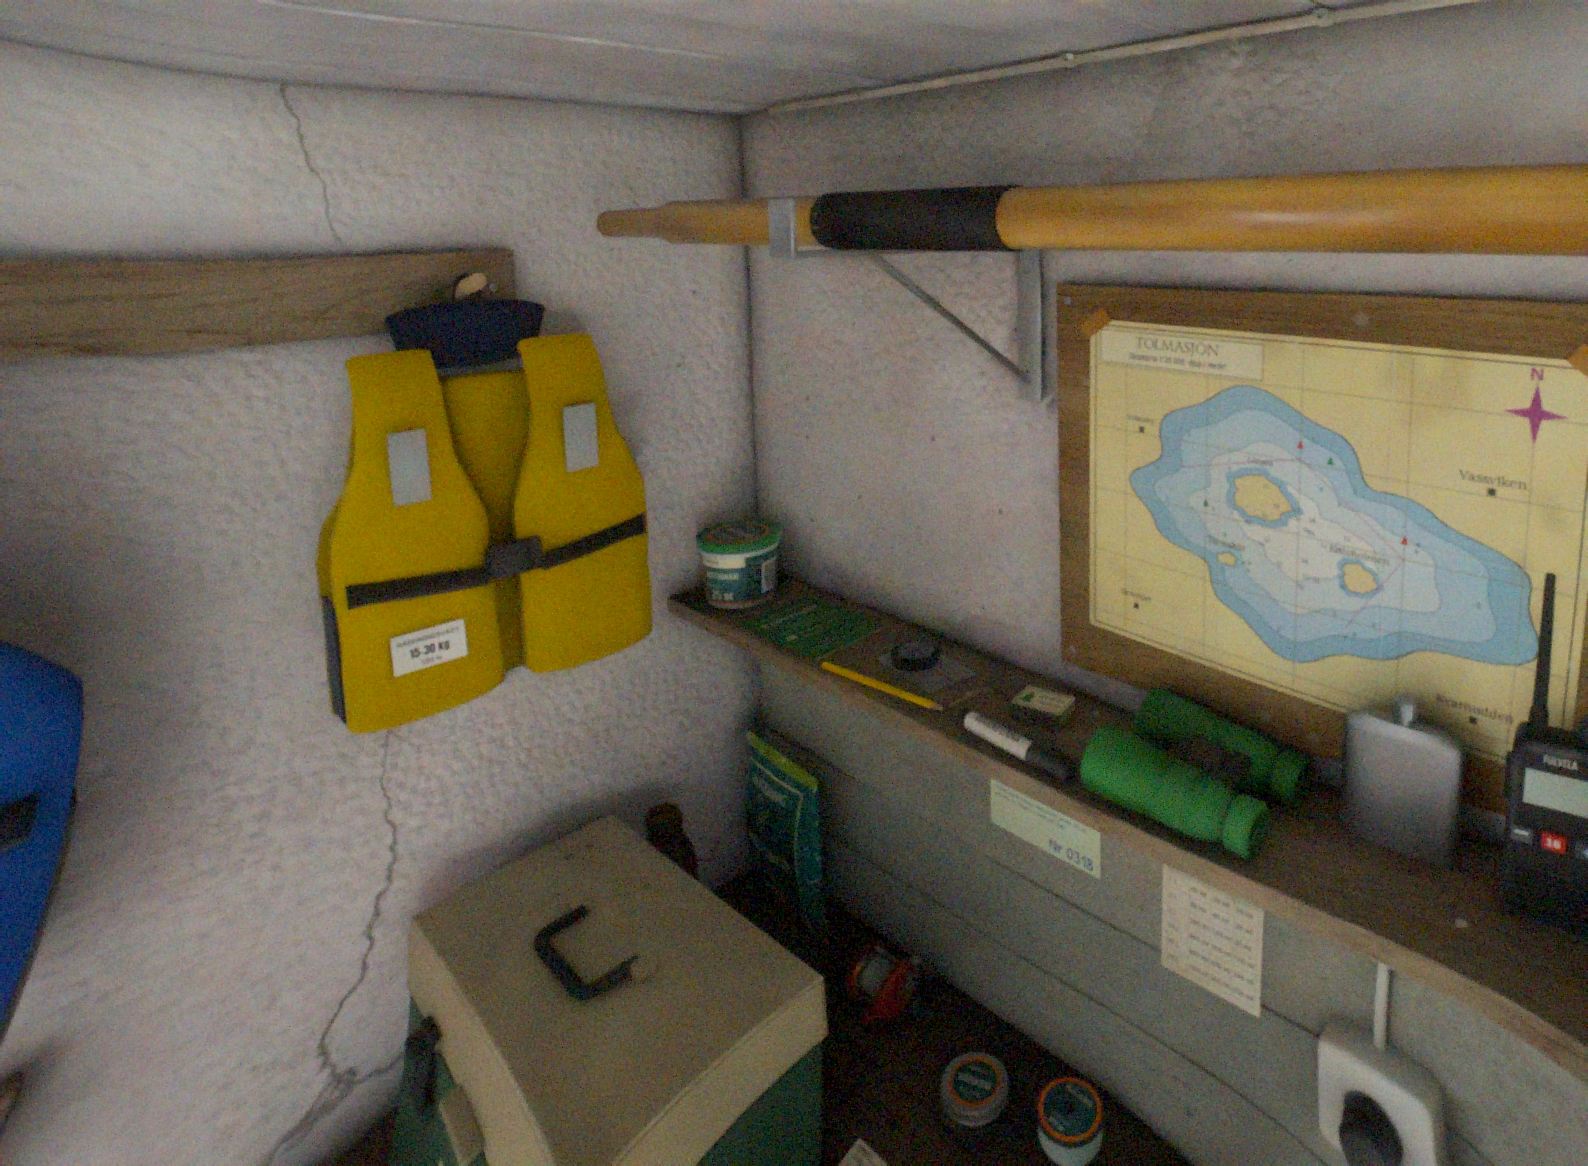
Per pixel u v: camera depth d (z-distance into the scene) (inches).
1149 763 28.30
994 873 40.00
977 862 40.66
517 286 41.14
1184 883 33.32
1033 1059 38.50
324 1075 37.87
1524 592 25.29
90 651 31.81
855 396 44.78
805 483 48.28
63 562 31.20
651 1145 28.06
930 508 42.06
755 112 48.11
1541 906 23.13
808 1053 32.74
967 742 33.08
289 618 34.93
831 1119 36.00
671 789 48.28
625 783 46.19
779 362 48.90
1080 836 36.45
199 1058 35.52
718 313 49.03
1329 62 28.36
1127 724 34.13
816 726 47.89
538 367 37.77
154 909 33.83
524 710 42.28
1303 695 29.96
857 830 46.40
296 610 35.08
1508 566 25.53
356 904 37.41
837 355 45.55
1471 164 25.97
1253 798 26.83
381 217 36.76
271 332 33.18
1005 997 40.34
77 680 29.52
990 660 39.31
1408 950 22.69
